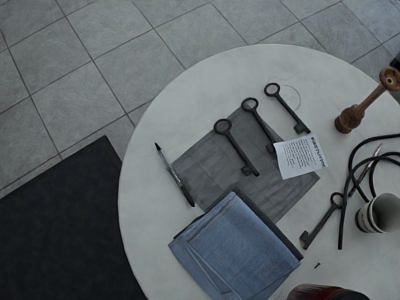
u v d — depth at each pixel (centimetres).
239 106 66.9
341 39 163.7
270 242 56.4
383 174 63.6
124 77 151.6
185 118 65.6
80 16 162.1
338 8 170.6
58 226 129.5
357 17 169.5
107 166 137.9
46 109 145.5
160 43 158.0
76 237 128.5
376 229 52.9
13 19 161.2
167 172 62.2
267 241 56.5
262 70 69.7
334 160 64.1
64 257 125.9
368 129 66.5
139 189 61.0
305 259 58.1
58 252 126.3
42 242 127.2
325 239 59.3
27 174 136.0
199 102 66.8
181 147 63.8
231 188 61.5
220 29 161.8
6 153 138.4
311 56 71.4
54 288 121.9
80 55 154.7
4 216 129.5
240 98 67.4
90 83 150.1
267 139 64.8
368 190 62.4
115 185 135.6
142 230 58.8
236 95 67.6
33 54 154.4
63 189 134.2
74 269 124.6
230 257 56.1
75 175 136.2
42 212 130.9
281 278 56.3
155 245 58.1
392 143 65.8
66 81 150.1
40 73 151.1
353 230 59.9
